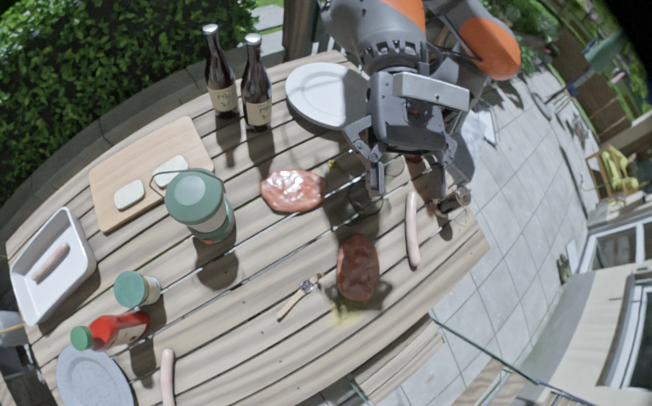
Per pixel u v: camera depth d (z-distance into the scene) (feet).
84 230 1.710
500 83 5.378
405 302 1.642
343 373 1.555
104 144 3.115
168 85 3.080
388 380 2.417
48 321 1.566
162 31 2.578
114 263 1.666
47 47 1.540
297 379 1.548
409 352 2.462
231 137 1.850
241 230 1.720
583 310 2.827
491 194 4.456
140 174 1.734
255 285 1.656
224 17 2.784
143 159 1.757
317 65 1.890
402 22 0.615
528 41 5.082
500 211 4.387
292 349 1.583
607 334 1.658
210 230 1.486
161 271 1.664
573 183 4.780
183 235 1.708
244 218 1.735
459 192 1.452
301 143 1.880
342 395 3.737
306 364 1.611
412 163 1.838
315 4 2.475
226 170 1.795
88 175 1.794
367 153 0.854
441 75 1.743
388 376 2.415
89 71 2.351
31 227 1.708
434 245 1.717
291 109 1.908
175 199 1.164
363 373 2.426
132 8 1.936
